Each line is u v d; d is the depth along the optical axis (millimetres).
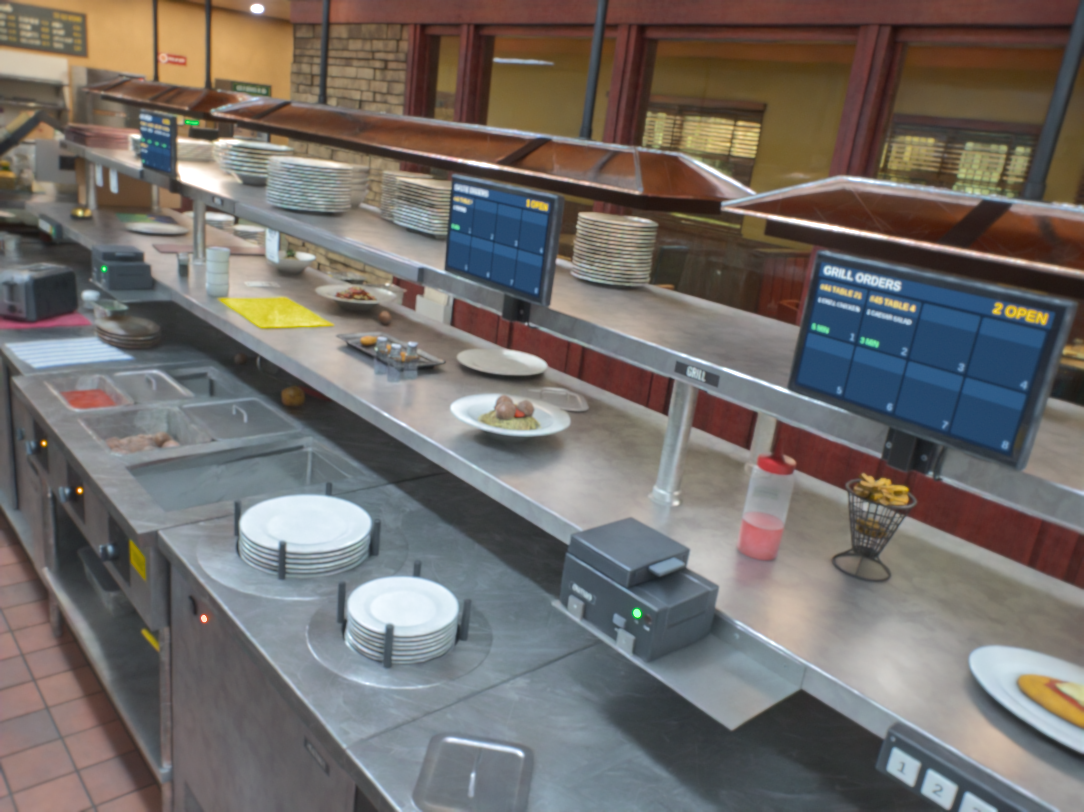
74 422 2350
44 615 3028
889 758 1140
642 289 2172
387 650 1469
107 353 2959
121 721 2584
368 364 2427
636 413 2303
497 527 2061
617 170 1798
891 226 1352
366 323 2883
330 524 1867
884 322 1171
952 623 1420
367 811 1313
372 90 5730
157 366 2897
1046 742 1143
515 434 1883
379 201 5849
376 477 2251
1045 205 1277
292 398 2675
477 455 1870
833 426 1342
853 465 3488
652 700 1495
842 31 3324
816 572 1536
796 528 1710
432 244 2467
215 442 2339
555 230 1642
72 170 4799
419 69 5361
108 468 2103
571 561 1370
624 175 1769
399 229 2689
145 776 2388
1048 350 1025
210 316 2791
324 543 1771
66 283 3309
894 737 1131
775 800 1299
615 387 4430
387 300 3026
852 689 1205
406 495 2169
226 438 2361
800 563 1563
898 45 3191
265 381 2888
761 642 1305
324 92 3050
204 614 1759
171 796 2124
